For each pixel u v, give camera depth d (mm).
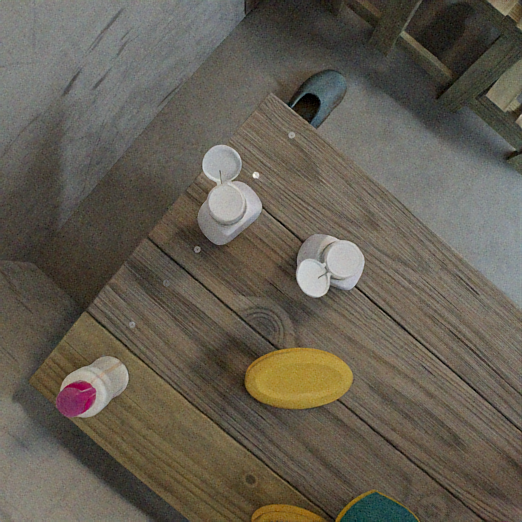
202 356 752
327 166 761
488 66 1265
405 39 1454
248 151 761
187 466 747
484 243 1580
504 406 750
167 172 1585
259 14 1601
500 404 751
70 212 1557
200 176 760
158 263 756
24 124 1014
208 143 1588
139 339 753
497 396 751
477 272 757
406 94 1594
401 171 1586
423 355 753
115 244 1577
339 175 761
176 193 1583
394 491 746
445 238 1580
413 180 1586
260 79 1594
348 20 1601
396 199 760
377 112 1592
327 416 750
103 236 1578
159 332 753
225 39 1598
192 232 757
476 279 756
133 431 748
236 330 753
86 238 1578
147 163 1585
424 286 756
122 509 773
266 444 748
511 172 1587
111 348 752
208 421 749
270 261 756
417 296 755
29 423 790
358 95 1593
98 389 624
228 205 610
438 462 748
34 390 896
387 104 1593
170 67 1419
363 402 750
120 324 753
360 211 759
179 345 752
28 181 1196
